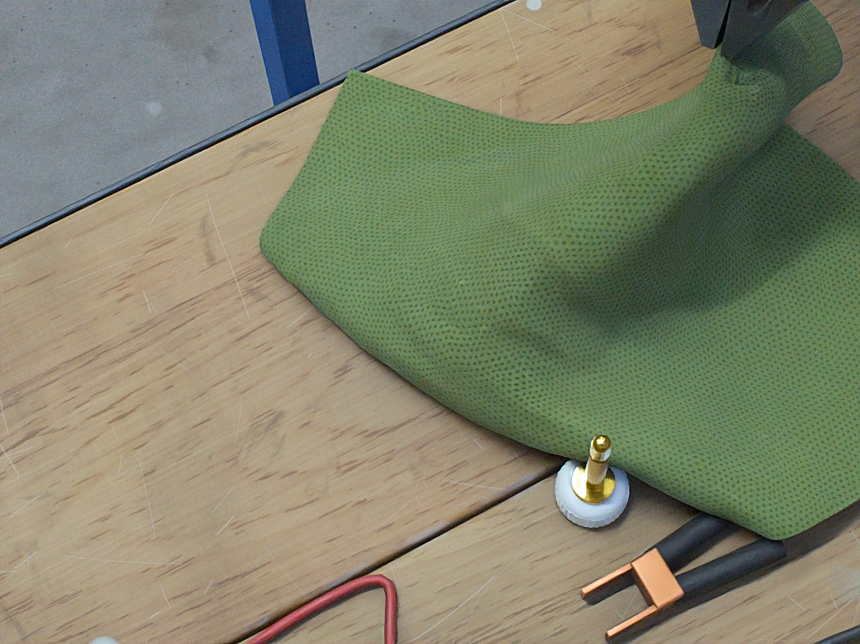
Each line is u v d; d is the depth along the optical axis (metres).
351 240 0.528
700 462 0.485
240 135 0.561
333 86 0.570
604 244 0.479
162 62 1.606
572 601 0.493
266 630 0.488
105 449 0.517
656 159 0.475
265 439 0.516
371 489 0.509
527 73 0.567
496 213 0.506
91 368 0.528
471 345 0.491
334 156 0.555
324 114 0.563
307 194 0.546
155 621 0.494
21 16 1.633
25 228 0.550
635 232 0.478
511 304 0.486
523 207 0.498
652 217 0.476
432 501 0.506
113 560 0.502
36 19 1.631
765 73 0.490
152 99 1.589
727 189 0.537
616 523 0.502
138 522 0.507
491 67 0.569
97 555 0.503
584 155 0.520
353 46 1.606
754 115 0.477
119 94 1.592
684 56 0.568
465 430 0.515
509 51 0.571
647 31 0.573
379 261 0.518
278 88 1.253
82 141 1.573
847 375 0.515
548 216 0.487
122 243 0.546
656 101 0.561
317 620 0.493
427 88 0.566
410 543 0.502
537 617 0.491
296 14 1.162
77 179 1.556
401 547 0.502
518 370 0.491
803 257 0.534
